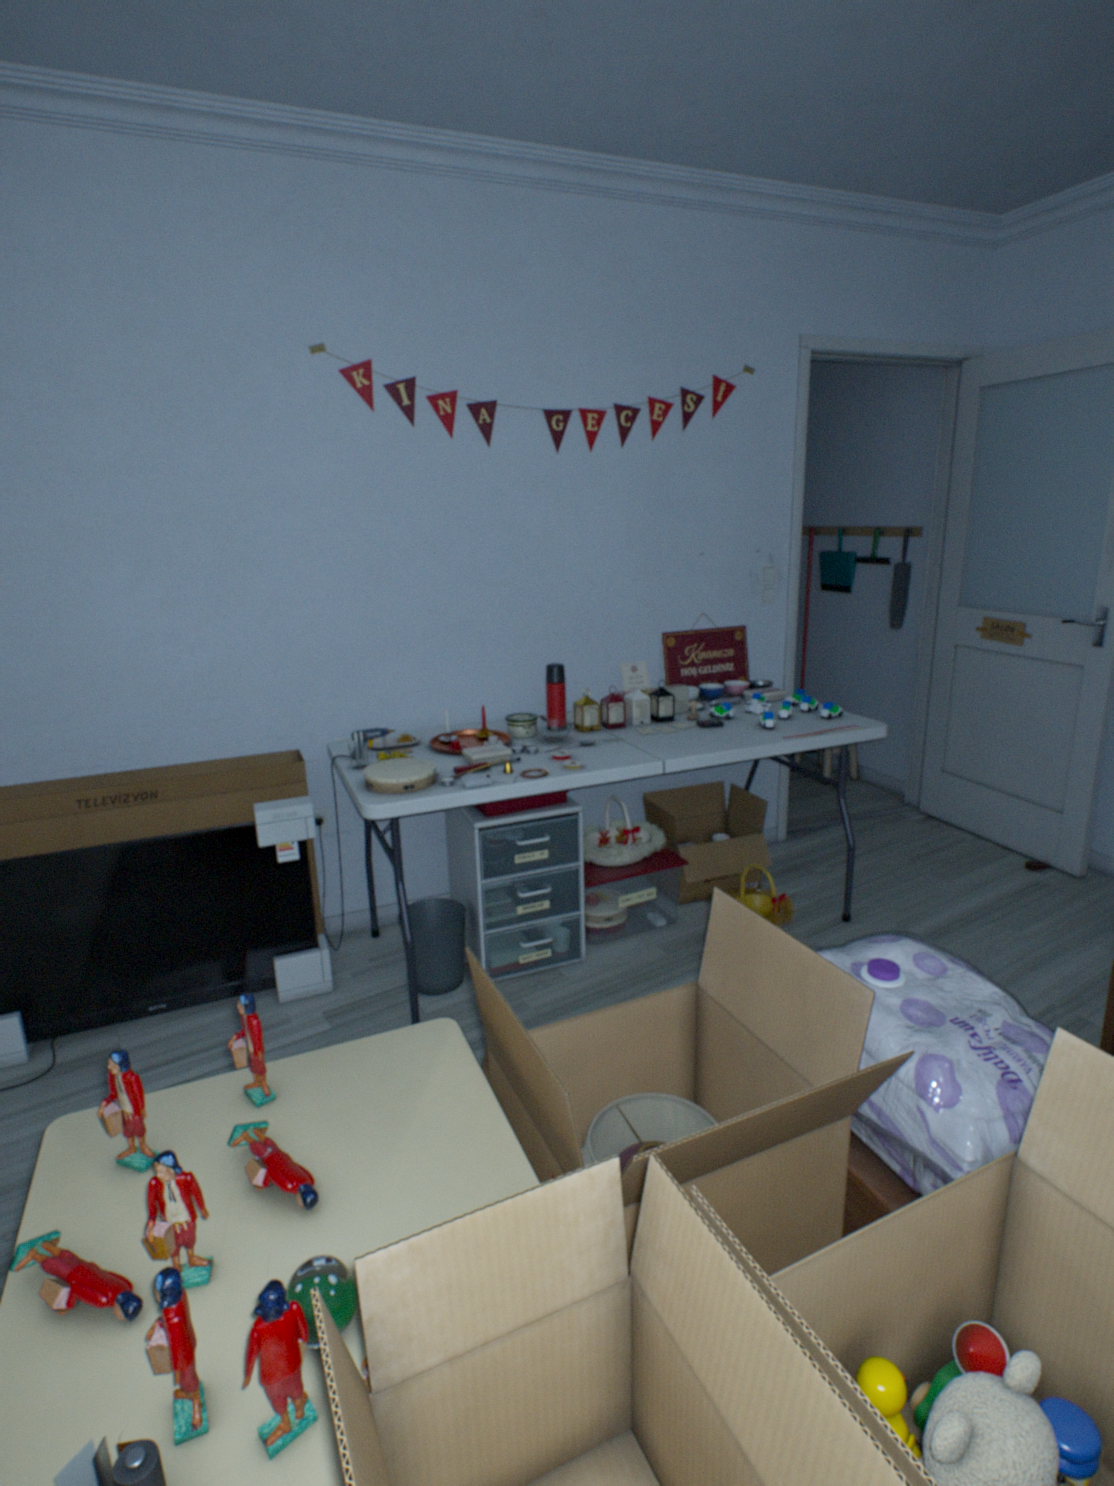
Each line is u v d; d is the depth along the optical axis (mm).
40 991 2317
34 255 2212
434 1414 577
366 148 2437
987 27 1985
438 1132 1010
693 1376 556
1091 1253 778
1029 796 3458
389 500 2719
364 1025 2451
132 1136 973
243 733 2710
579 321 2827
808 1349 527
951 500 3640
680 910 3106
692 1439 571
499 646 2988
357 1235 868
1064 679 3247
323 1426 685
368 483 2681
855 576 4410
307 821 2470
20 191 2169
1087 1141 782
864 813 4040
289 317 2481
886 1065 966
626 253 2835
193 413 2442
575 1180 602
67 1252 824
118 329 2322
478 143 2489
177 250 2333
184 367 2406
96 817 2439
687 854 3083
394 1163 963
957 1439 550
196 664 2605
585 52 2046
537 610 3014
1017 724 3472
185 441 2451
